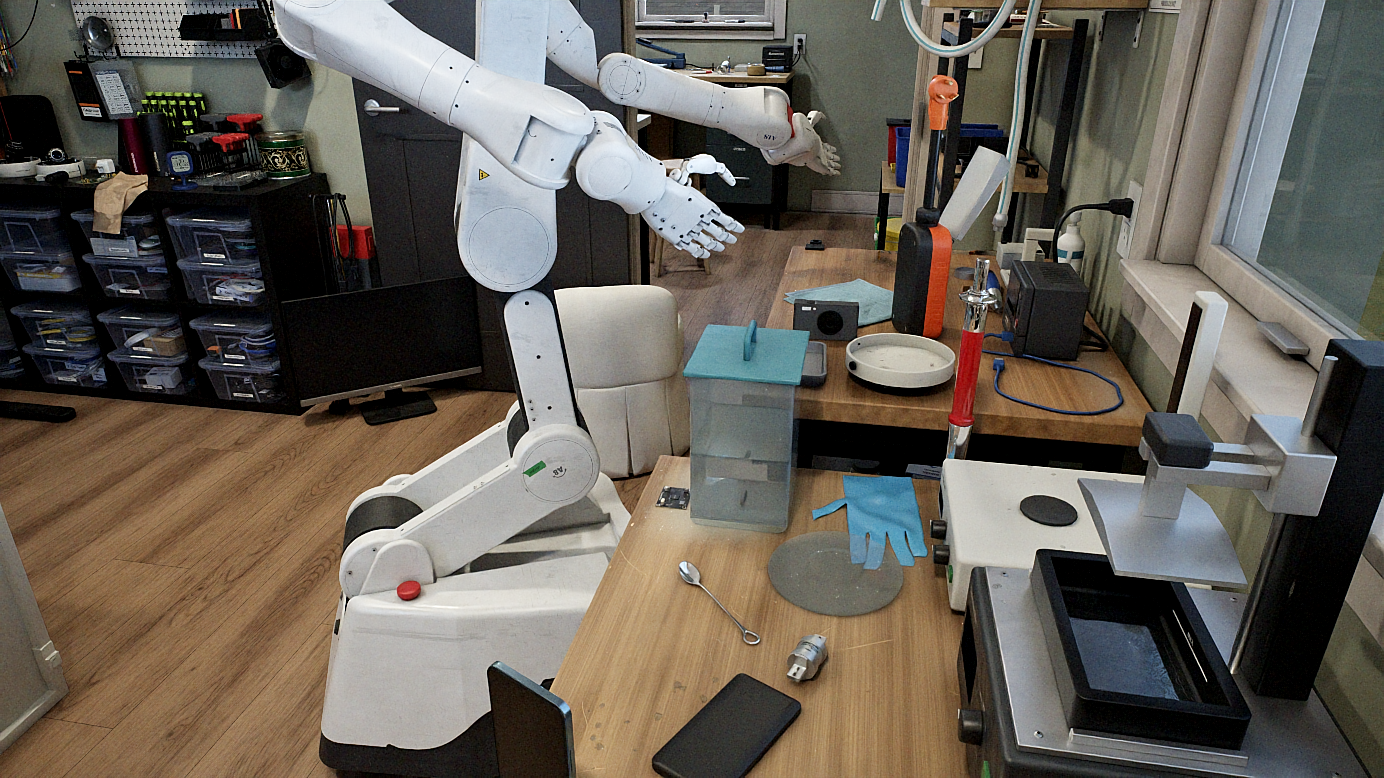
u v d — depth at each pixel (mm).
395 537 1568
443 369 3146
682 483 1179
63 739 1748
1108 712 595
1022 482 1034
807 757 757
